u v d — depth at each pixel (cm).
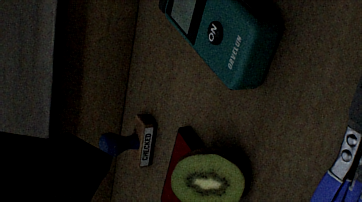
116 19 56.3
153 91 55.2
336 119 31.4
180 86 49.4
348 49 30.0
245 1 35.2
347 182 30.5
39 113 55.0
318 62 32.3
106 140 53.3
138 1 56.4
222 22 36.8
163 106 53.2
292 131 35.2
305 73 33.5
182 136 47.3
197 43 40.3
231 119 41.9
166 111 52.7
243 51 34.9
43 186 6.6
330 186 30.7
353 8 29.4
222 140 43.4
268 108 37.3
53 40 51.2
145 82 56.9
